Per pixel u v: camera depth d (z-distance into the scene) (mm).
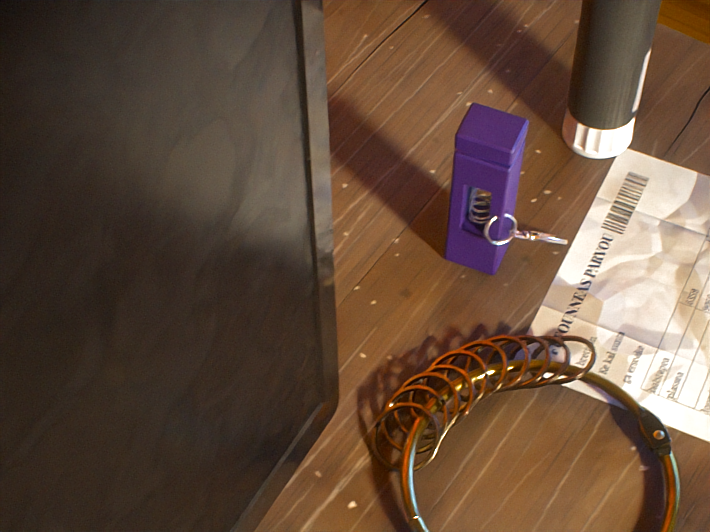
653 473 479
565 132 566
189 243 284
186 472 341
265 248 323
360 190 551
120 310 269
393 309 518
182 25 242
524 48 599
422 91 583
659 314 518
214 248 297
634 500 473
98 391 276
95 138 232
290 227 332
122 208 252
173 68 246
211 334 316
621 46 509
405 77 588
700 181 556
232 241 304
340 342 509
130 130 242
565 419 491
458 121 574
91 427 280
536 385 488
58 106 218
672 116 577
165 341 295
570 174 558
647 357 507
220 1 251
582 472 479
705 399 497
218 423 346
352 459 480
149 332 285
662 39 604
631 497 474
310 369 395
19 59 203
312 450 482
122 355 279
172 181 265
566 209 547
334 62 592
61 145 224
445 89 584
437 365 492
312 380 402
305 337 379
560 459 482
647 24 503
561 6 615
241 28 263
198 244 288
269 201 313
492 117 473
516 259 532
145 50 235
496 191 484
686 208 548
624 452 484
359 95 581
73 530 294
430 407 481
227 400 345
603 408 494
